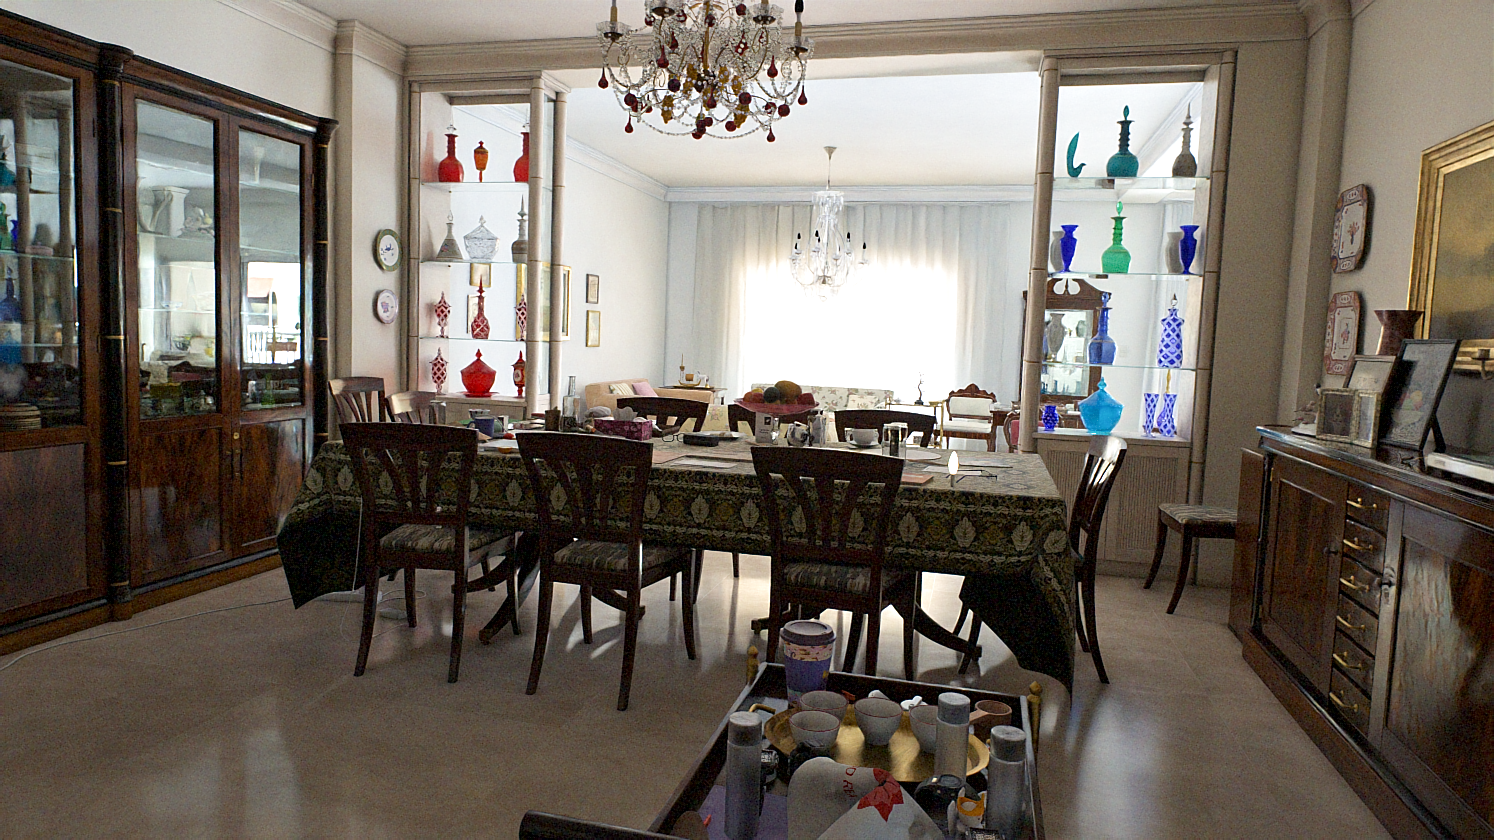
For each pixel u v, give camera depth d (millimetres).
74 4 3902
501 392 7579
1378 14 4003
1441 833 2171
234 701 2959
